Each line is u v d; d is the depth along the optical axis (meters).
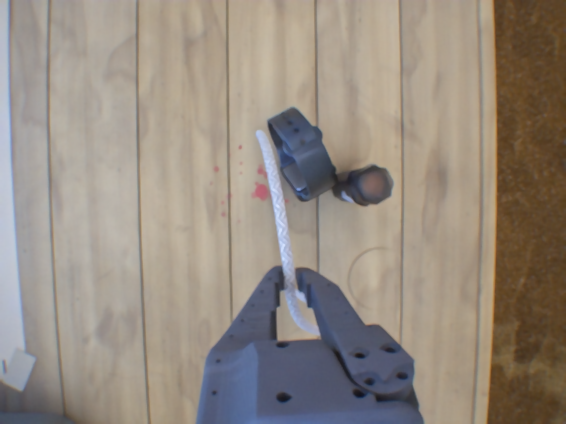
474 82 0.369
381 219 0.368
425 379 0.380
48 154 0.343
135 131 0.347
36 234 0.345
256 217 0.359
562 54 1.166
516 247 1.184
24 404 0.351
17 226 0.343
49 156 0.344
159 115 0.348
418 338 0.377
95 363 0.355
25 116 0.339
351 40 0.358
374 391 0.119
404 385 0.120
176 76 0.348
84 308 0.351
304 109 0.358
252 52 0.352
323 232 0.365
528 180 1.176
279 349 0.134
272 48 0.353
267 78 0.354
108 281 0.352
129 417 0.359
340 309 0.169
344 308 0.170
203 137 0.352
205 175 0.354
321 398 0.116
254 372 0.126
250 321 0.165
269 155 0.212
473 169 0.373
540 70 1.163
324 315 0.167
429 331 0.378
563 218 1.192
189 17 0.346
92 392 0.356
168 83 0.347
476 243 0.377
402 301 0.374
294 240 0.363
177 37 0.346
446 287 0.377
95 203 0.348
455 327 0.380
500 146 1.164
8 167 0.339
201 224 0.356
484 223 0.376
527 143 1.170
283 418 0.112
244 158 0.356
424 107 0.366
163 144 0.350
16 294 0.345
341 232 0.366
